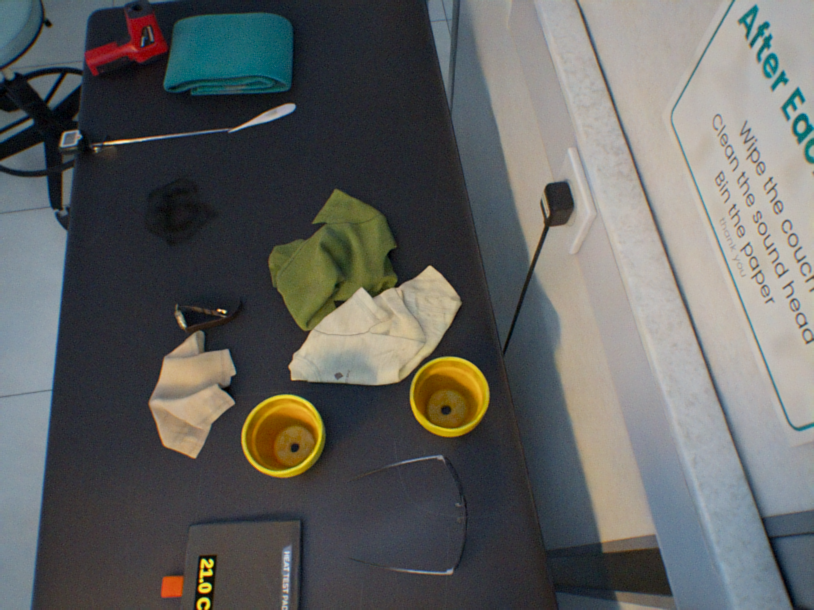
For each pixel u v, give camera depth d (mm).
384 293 923
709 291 507
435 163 1046
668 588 665
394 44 1159
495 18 1091
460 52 1473
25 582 1438
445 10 2183
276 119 1088
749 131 417
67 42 2135
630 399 580
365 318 917
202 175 1040
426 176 1035
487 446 851
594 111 628
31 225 1834
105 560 796
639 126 592
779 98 383
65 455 852
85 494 830
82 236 995
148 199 1020
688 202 521
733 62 423
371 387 889
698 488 477
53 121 1782
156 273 966
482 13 1187
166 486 833
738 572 452
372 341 907
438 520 812
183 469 842
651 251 561
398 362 875
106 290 954
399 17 1188
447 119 1089
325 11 1196
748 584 449
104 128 1083
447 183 1030
